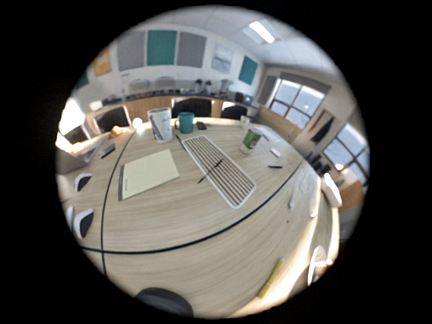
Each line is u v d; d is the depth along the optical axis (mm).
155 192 175
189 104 724
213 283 58
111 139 259
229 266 89
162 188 188
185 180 220
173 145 310
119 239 67
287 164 395
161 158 245
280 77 1133
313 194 260
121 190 138
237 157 332
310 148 1130
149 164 219
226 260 99
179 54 730
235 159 321
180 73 1085
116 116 410
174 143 319
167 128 278
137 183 169
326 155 805
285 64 731
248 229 153
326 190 249
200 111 820
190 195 194
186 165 256
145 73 765
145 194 163
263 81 1652
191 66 1024
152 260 69
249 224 162
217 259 100
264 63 1142
